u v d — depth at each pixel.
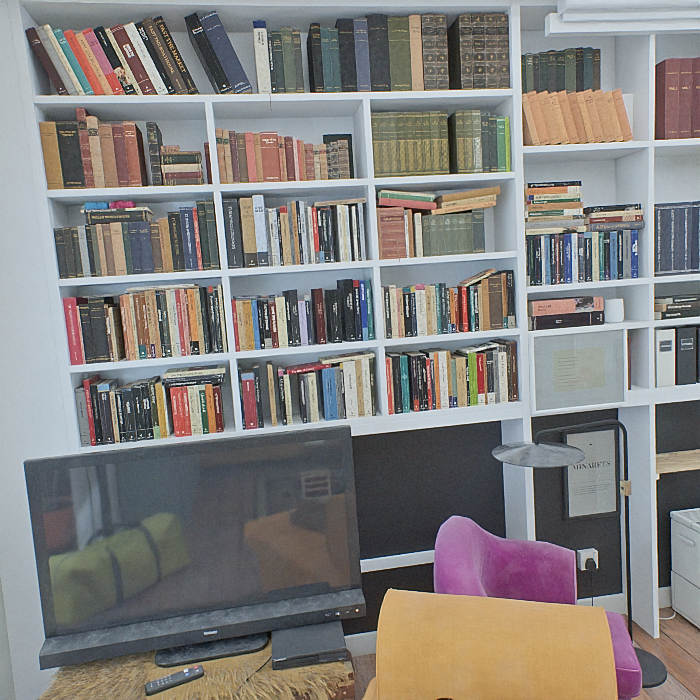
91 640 1.962
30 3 2.063
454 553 2.039
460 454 2.718
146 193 2.169
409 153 2.323
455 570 1.985
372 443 2.644
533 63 2.463
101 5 2.100
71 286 2.292
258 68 2.203
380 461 2.659
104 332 2.215
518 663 1.504
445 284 2.403
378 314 2.357
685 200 2.764
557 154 2.470
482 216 2.399
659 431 2.870
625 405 2.575
